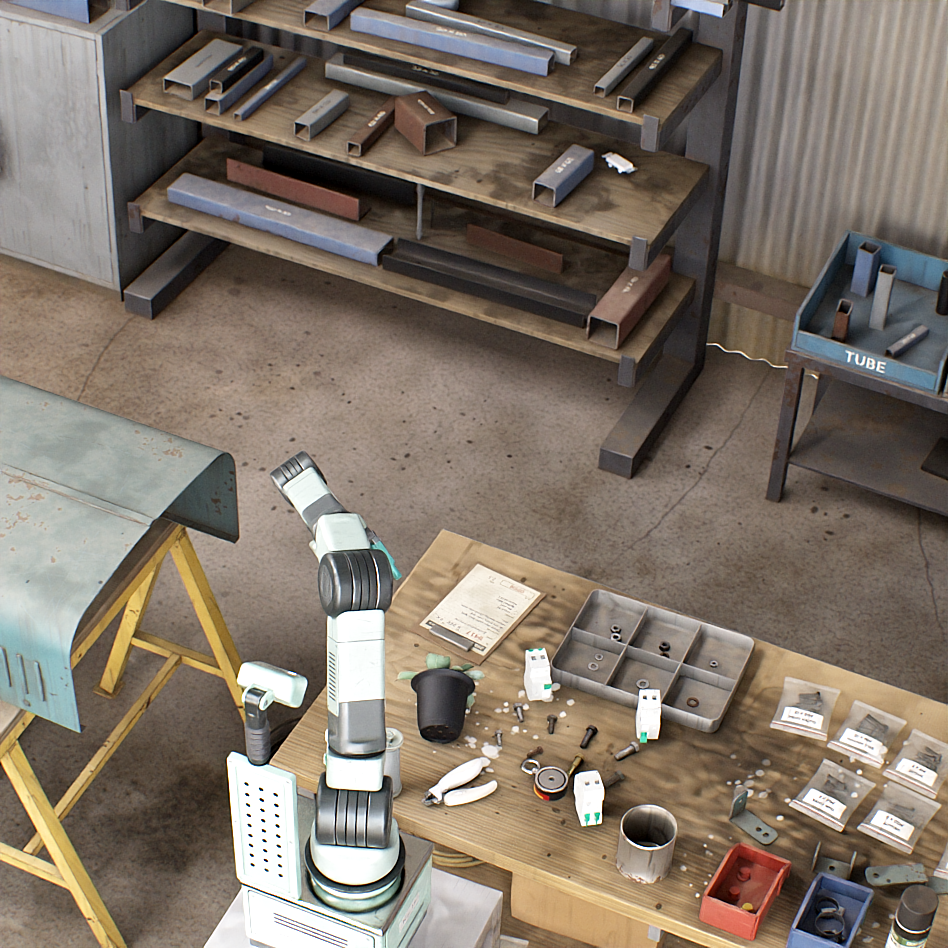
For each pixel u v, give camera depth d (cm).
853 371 521.9
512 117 557.0
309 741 376.3
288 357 601.5
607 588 410.2
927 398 516.2
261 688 299.3
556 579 411.7
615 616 403.7
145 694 466.1
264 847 318.0
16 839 461.1
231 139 621.6
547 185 526.0
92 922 429.0
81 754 482.0
